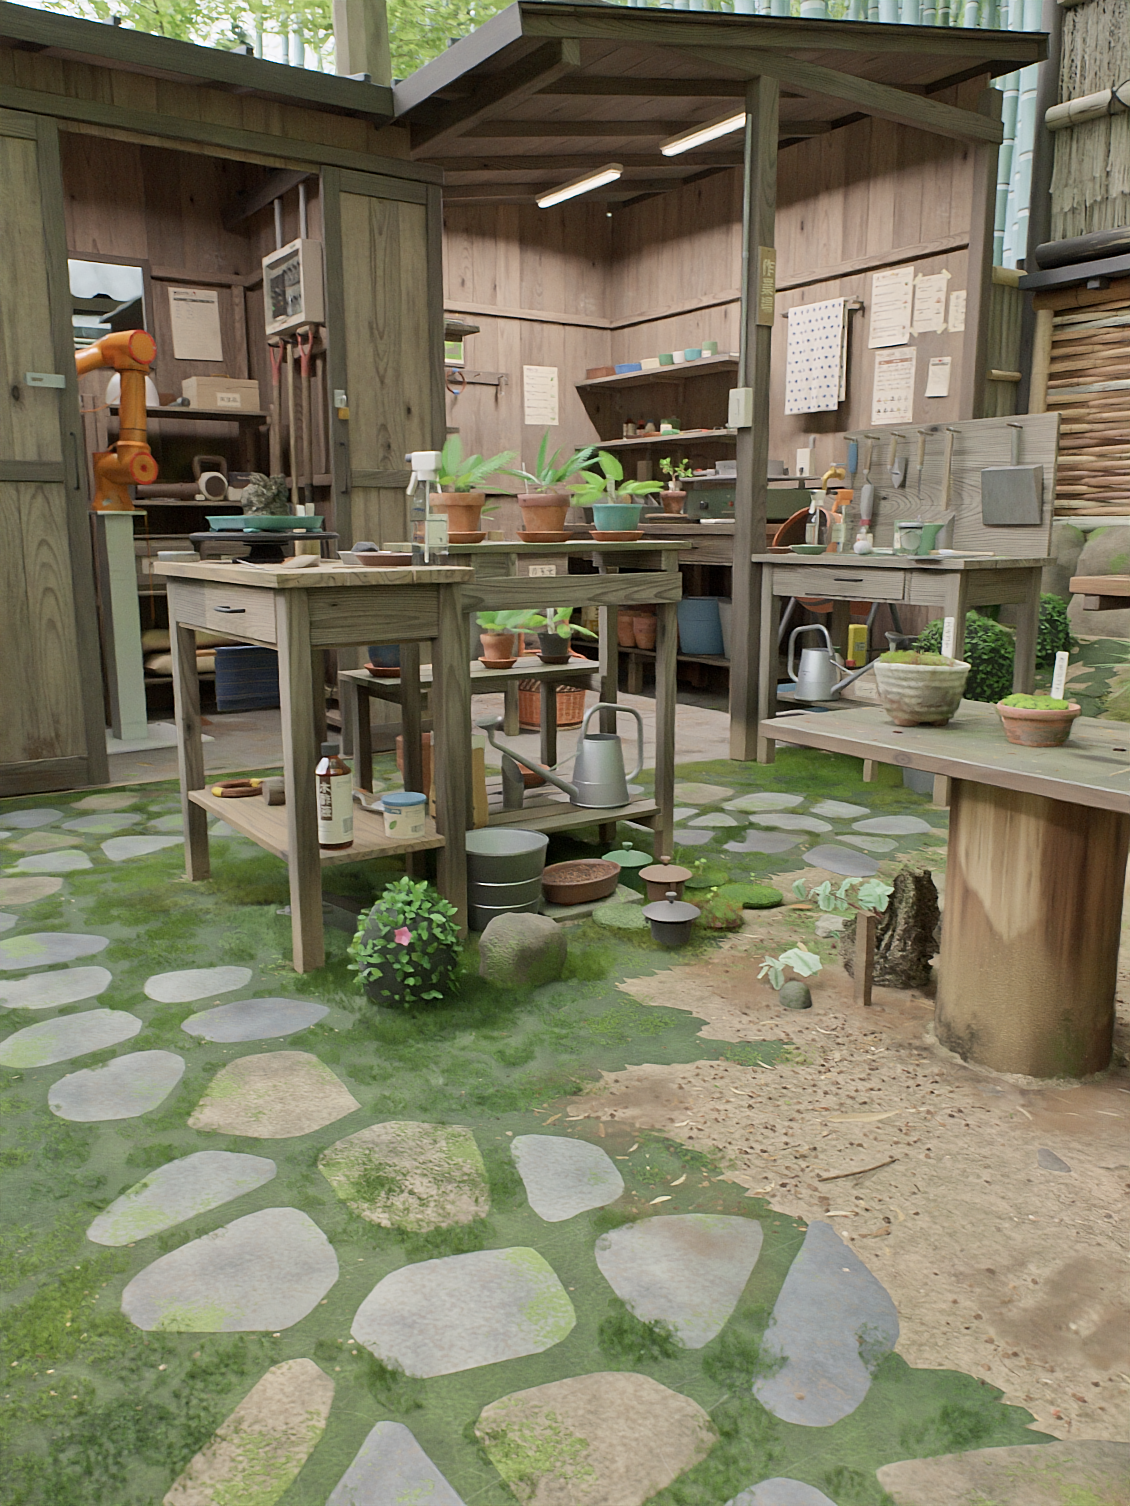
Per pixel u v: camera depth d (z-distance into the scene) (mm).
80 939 2333
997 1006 1731
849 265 4939
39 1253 1327
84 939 2333
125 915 2468
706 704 5366
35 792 3597
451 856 2284
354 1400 1104
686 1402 1099
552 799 2918
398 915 1939
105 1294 1257
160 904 2536
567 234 6147
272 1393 1112
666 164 5306
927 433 3749
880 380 4904
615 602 2628
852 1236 1360
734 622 4021
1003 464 3561
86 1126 1609
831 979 2115
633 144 5008
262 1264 1305
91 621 3582
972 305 4431
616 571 2926
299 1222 1384
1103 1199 1435
